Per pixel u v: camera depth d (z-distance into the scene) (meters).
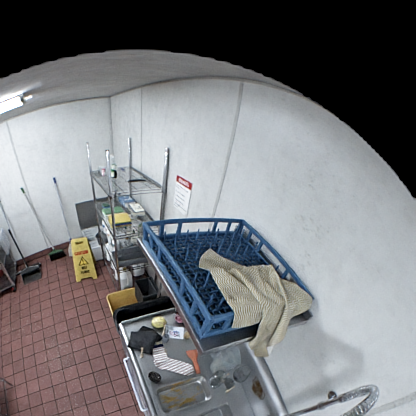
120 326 1.335
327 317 0.525
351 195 0.170
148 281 1.968
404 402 0.243
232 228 0.807
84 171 1.739
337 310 0.468
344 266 0.363
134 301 2.294
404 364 0.234
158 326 1.297
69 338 2.353
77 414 2.080
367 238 0.218
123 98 0.569
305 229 0.438
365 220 0.184
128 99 0.554
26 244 2.530
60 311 2.480
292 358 0.786
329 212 0.299
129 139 1.048
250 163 0.440
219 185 0.692
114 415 2.078
